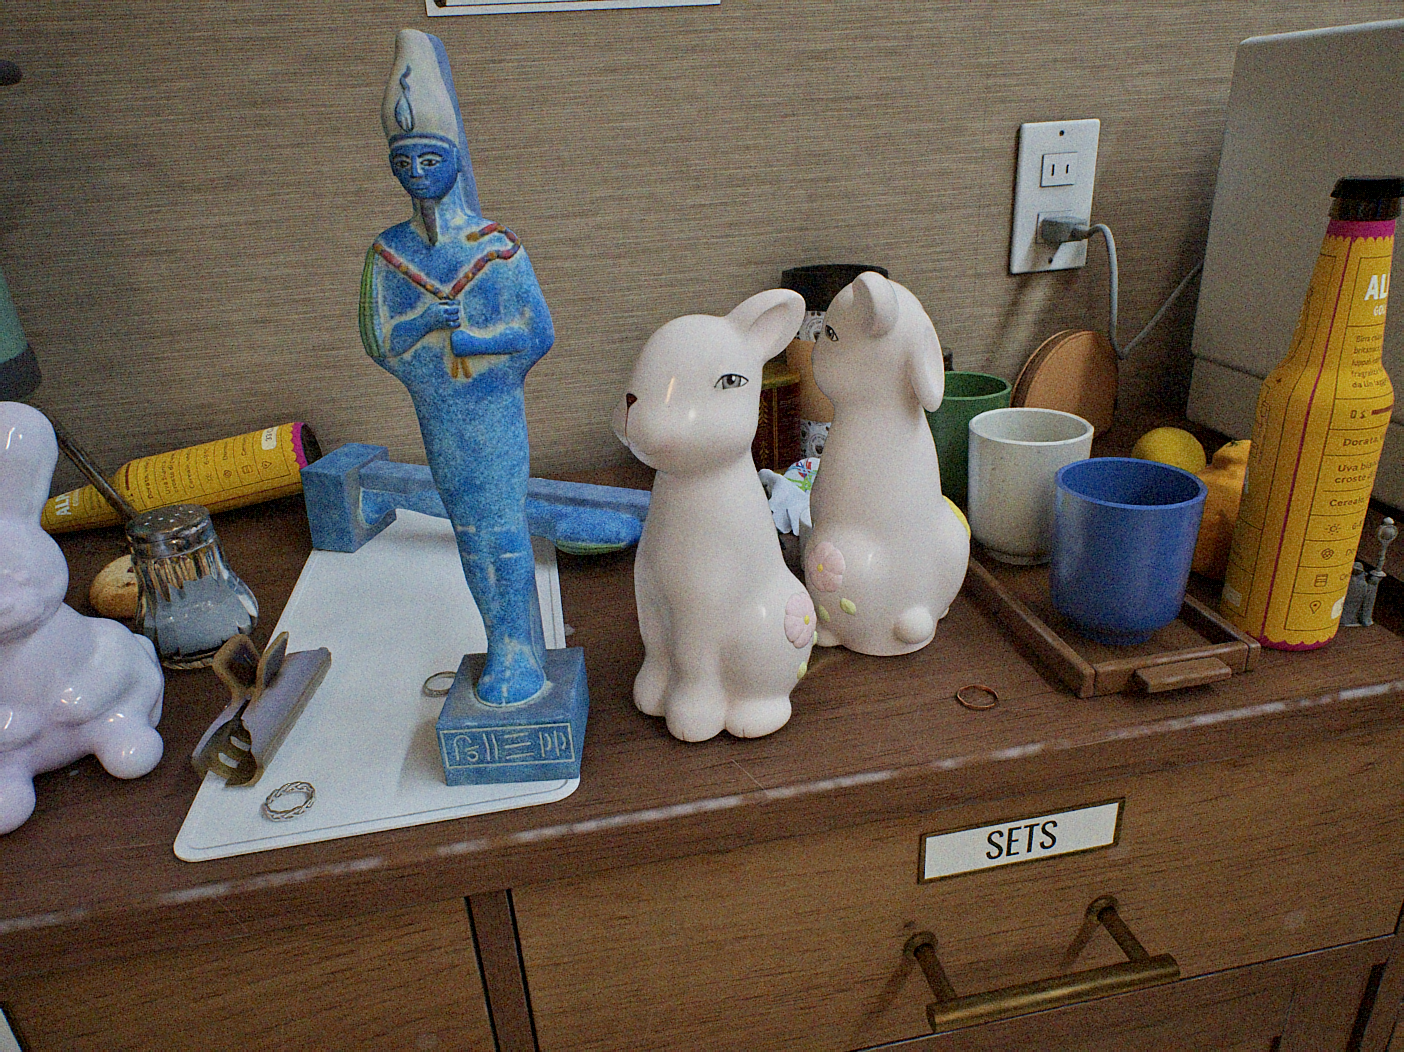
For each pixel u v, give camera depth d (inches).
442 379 14.23
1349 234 16.21
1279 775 18.56
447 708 16.18
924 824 17.28
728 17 27.16
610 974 17.25
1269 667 18.34
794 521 25.40
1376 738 18.67
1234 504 20.40
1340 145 23.56
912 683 18.51
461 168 13.47
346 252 27.65
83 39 24.51
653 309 29.97
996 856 17.92
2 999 15.00
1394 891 20.66
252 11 24.97
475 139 27.14
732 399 15.10
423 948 16.20
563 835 15.26
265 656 16.85
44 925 14.10
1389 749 18.87
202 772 16.25
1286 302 25.86
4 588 14.78
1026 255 31.33
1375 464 17.36
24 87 24.67
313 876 14.68
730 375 14.99
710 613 16.10
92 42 24.57
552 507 24.17
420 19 25.75
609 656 20.09
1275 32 30.31
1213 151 31.45
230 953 15.49
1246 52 26.16
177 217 26.48
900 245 30.68
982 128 29.73
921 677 18.69
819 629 19.75
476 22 26.03
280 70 25.60
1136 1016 20.70
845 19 27.77
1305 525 17.70
